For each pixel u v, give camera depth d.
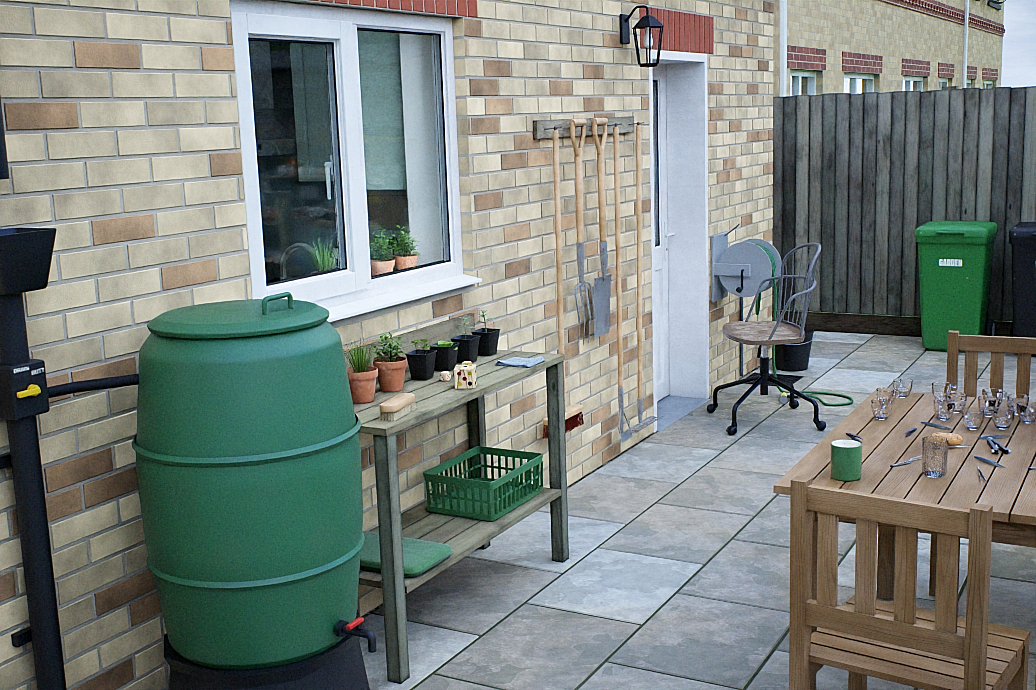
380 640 4.048
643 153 6.187
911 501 2.615
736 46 7.340
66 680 3.106
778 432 6.460
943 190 8.674
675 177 7.088
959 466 3.311
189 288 3.413
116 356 3.191
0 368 2.801
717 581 4.454
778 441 6.284
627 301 6.121
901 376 7.674
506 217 4.976
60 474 3.049
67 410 3.057
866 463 3.369
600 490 5.572
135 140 3.201
